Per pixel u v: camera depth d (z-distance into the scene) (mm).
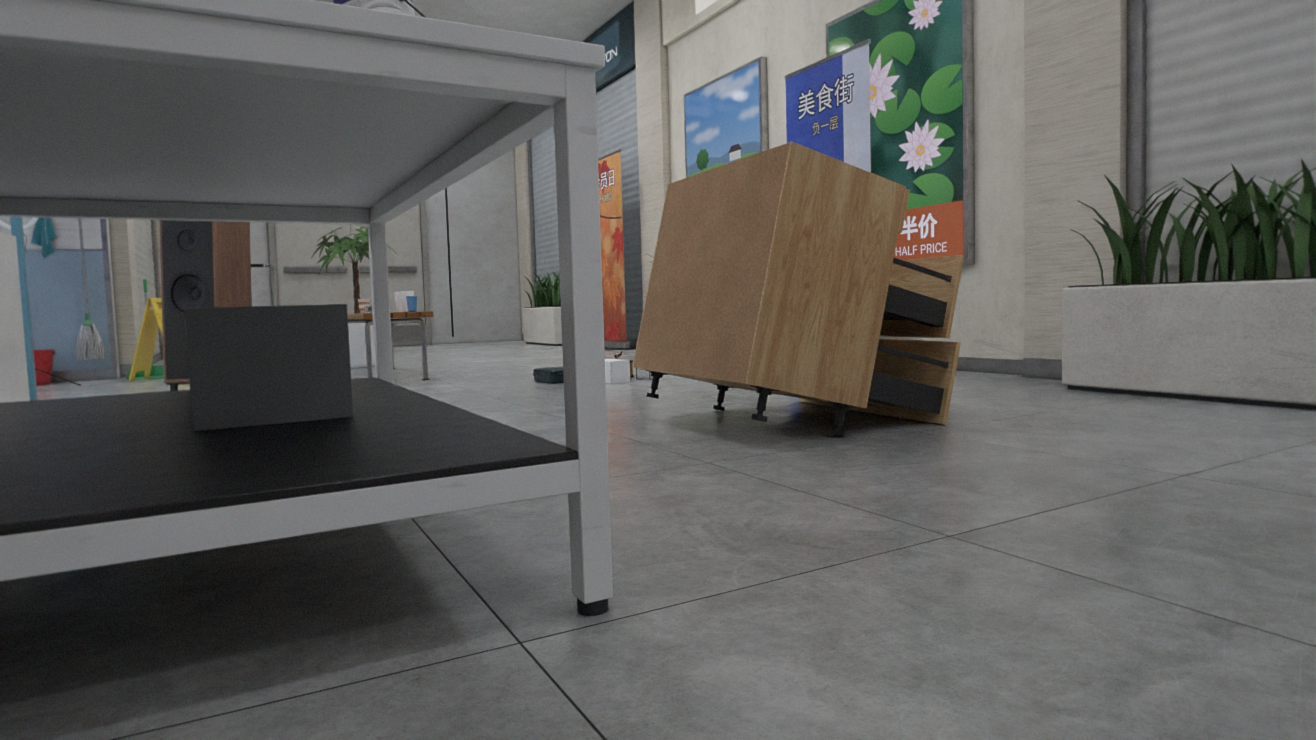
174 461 1026
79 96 1050
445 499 939
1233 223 2876
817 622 1008
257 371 1342
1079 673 845
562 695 835
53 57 892
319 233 9658
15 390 3161
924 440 2288
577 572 1057
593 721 780
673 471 1963
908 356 2491
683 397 3549
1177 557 1204
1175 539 1293
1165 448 2055
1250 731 717
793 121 5201
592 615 1052
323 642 986
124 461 1036
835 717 774
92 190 1797
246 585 1204
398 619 1056
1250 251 2890
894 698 807
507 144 1260
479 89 942
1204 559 1190
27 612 1106
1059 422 2535
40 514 755
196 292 3559
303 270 9545
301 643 984
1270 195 2947
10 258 3210
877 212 2372
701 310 2508
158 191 1847
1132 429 2360
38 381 5305
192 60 797
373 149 1466
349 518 883
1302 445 2031
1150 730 727
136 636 1015
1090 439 2219
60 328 5584
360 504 888
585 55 992
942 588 1112
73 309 5617
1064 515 1460
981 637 946
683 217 2755
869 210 2357
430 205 10351
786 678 859
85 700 843
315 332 1387
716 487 1777
